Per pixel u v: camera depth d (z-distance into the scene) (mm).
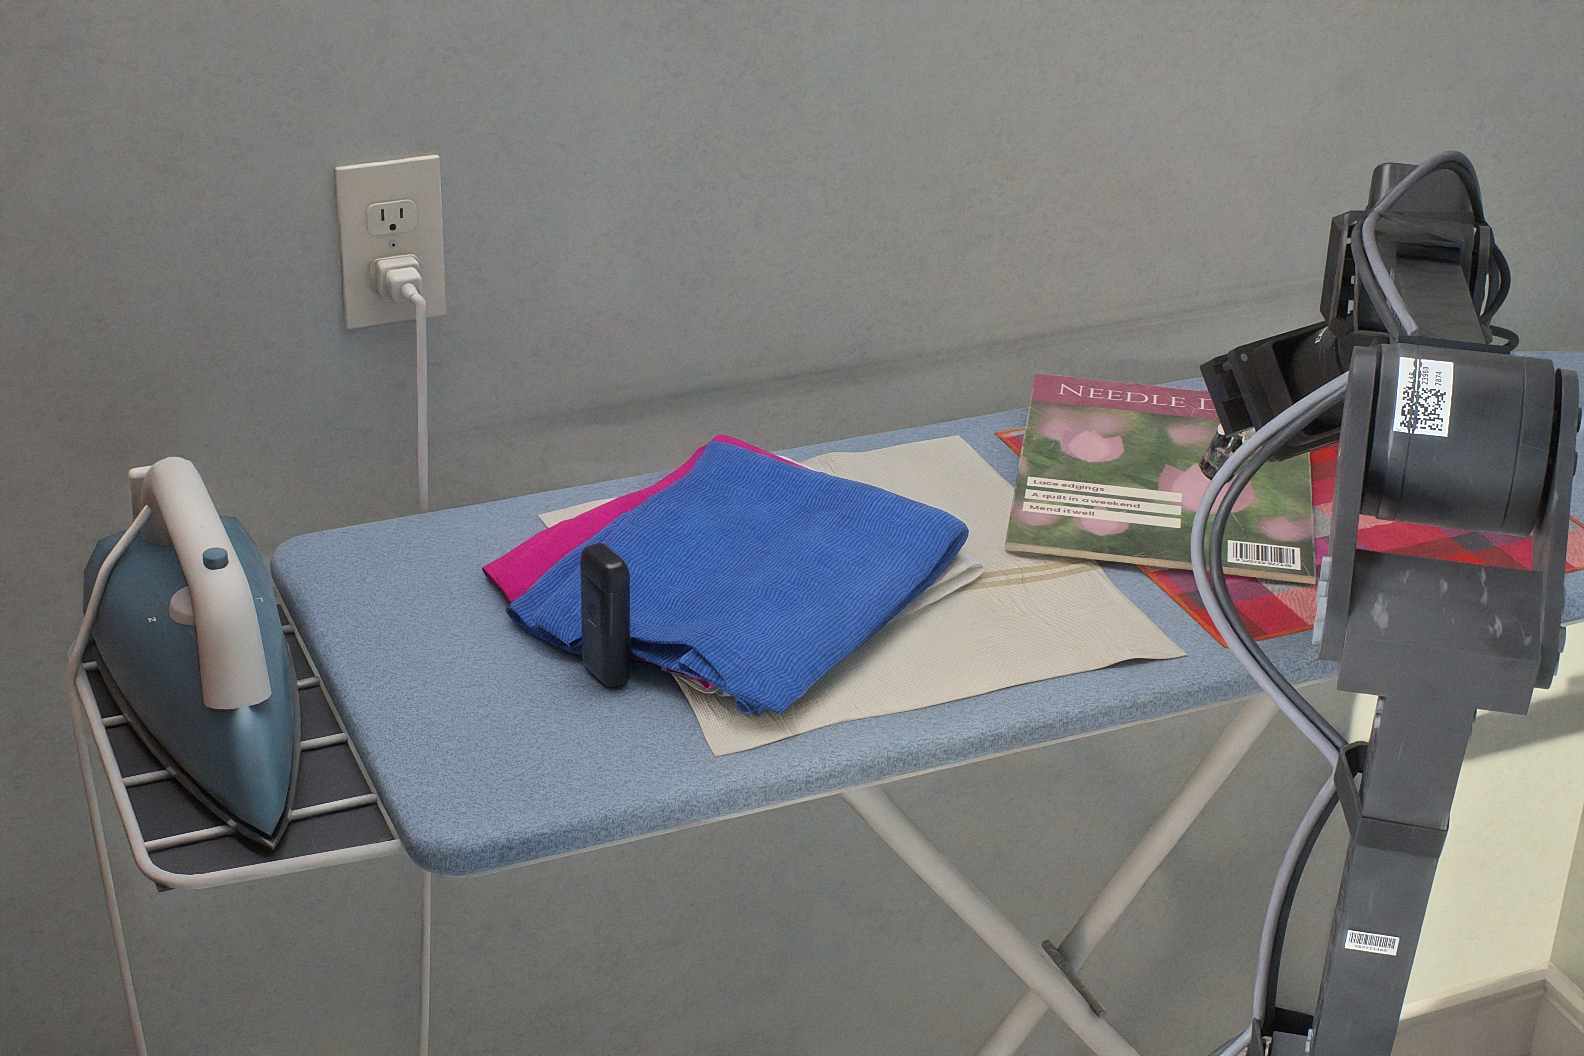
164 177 1589
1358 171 1973
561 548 1611
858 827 2080
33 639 1700
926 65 1773
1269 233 1965
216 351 1657
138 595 1494
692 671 1492
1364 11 1904
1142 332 1960
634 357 1787
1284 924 1119
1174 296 1956
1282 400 1454
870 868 2107
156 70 1555
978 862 2154
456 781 1424
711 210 1757
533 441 1785
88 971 1841
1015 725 1496
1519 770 2385
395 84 1621
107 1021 1868
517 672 1526
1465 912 2451
